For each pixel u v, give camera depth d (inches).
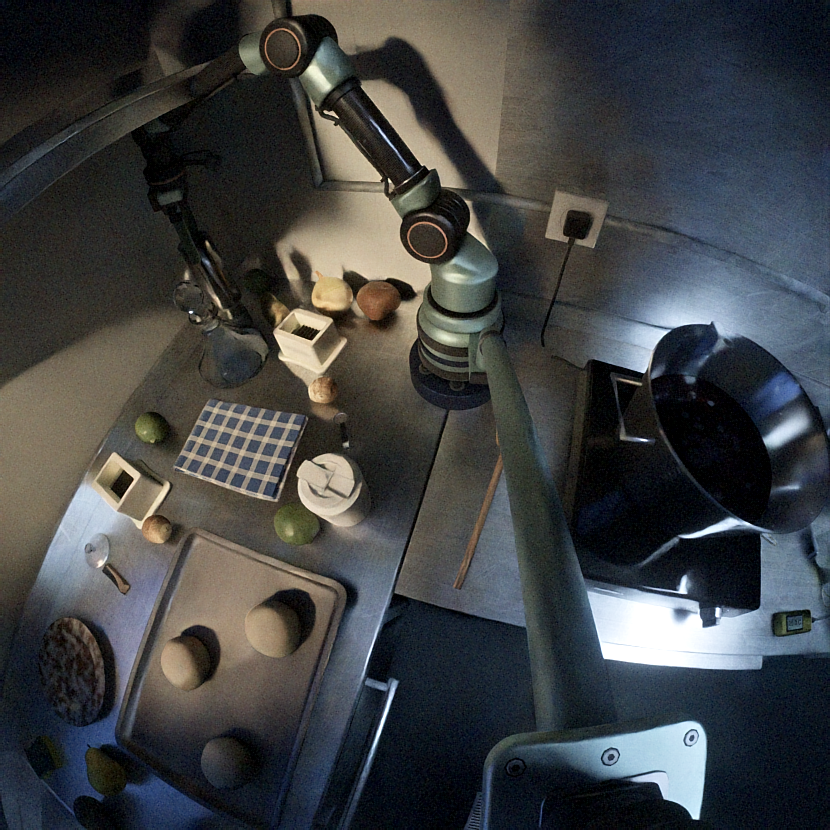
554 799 2.06
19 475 14.48
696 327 15.34
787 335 19.54
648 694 37.55
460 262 15.55
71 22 7.11
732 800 23.86
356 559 18.79
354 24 12.64
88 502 19.62
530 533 5.52
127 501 18.12
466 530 19.46
